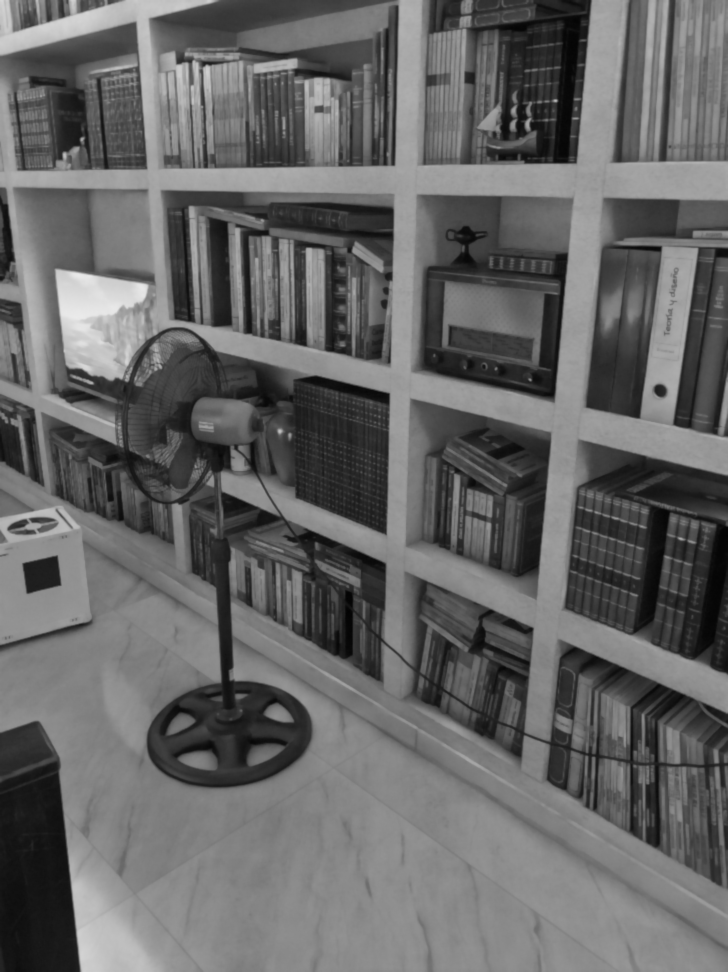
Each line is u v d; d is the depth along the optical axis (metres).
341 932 1.714
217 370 2.219
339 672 2.456
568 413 1.677
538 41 1.595
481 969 1.636
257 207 2.525
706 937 1.712
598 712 1.809
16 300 3.532
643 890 1.805
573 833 1.915
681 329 1.481
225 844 1.940
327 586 2.437
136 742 2.292
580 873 1.869
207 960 1.649
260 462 2.649
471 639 2.092
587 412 1.645
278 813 2.038
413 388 1.973
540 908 1.777
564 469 1.715
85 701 2.471
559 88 1.590
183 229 2.553
